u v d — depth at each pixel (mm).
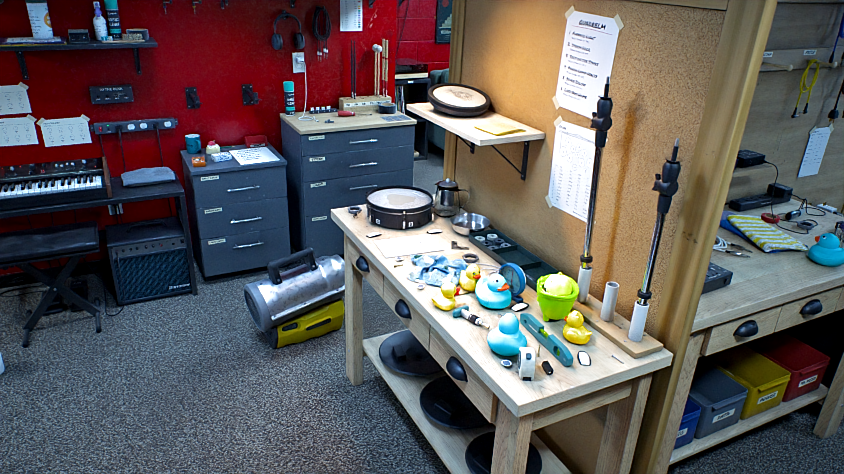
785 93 2435
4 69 3003
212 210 3325
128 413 2510
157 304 3280
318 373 2791
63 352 2868
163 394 2623
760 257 2057
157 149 3466
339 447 2378
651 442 1777
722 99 1398
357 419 2524
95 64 3168
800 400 2419
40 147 3202
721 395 2337
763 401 2307
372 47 3750
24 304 3234
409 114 5776
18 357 2821
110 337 2990
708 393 2391
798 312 1963
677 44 1491
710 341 1792
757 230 2185
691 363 1826
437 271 1973
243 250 3497
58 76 3116
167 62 3316
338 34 3675
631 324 1643
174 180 3269
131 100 3268
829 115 2566
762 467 2359
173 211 3641
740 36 1335
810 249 2042
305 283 2899
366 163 3610
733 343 1855
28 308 3200
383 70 3833
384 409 2585
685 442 2159
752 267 1986
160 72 3320
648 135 1615
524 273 2016
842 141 2749
